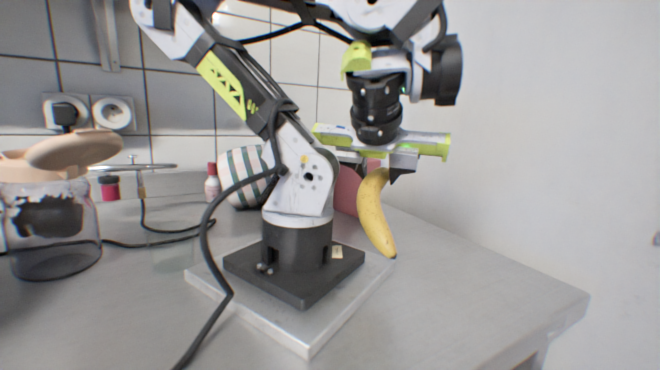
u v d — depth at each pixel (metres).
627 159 0.456
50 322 0.294
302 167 0.331
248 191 0.599
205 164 0.765
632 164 0.451
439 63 0.288
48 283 0.356
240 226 0.560
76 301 0.327
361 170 0.434
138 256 0.431
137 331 0.289
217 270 0.285
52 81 0.582
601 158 0.483
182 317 0.312
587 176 0.501
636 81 0.440
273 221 0.342
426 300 0.363
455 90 0.296
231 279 0.357
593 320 0.508
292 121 0.359
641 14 0.430
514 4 0.580
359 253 0.409
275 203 0.347
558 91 0.528
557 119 0.532
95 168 0.509
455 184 0.730
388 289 0.382
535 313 0.349
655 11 0.418
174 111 0.701
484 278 0.421
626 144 0.455
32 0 0.542
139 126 0.673
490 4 0.621
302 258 0.347
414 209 0.858
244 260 0.374
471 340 0.301
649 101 0.430
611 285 0.484
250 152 0.610
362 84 0.301
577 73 0.502
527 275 0.435
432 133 0.368
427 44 0.274
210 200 0.685
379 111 0.327
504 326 0.324
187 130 0.725
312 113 0.885
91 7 0.585
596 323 0.505
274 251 0.402
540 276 0.434
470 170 0.692
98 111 0.594
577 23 0.497
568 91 0.515
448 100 0.312
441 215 0.775
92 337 0.279
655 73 0.423
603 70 0.472
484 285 0.403
